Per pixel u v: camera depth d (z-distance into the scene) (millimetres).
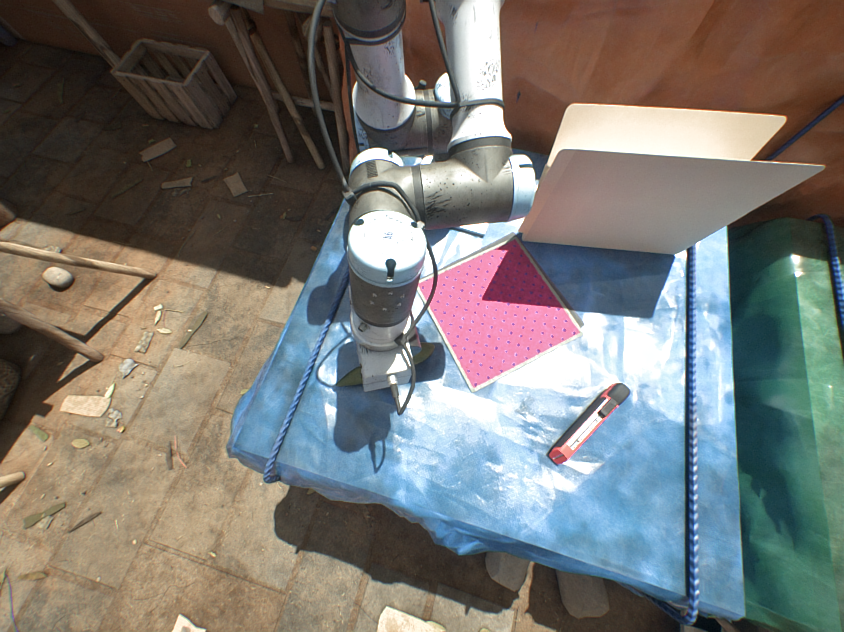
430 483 479
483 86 275
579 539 453
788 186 407
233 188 1675
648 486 474
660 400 516
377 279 236
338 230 634
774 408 587
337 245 623
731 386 522
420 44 628
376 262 225
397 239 237
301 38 1585
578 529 457
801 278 629
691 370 522
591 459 487
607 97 620
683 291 580
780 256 661
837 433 534
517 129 745
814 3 470
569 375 531
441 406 516
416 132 478
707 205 459
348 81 360
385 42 324
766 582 514
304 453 495
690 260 593
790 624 483
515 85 661
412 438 501
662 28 526
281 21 1538
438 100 460
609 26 552
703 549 448
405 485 478
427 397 522
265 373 545
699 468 482
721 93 585
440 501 471
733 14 498
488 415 511
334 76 1191
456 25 269
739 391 654
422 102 282
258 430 508
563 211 511
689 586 433
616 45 564
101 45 1775
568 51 596
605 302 575
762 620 510
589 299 577
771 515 548
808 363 574
